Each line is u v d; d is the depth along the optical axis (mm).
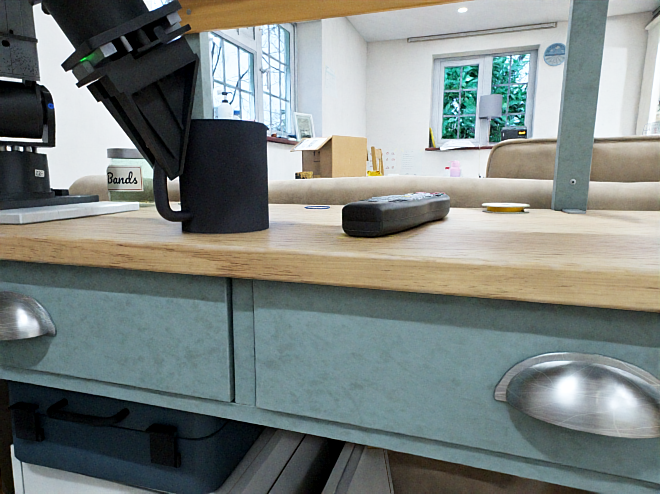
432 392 319
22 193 543
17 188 543
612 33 3834
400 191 753
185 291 373
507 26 4034
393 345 323
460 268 280
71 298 414
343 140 2004
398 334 320
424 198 458
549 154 803
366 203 368
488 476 785
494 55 4287
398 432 332
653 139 774
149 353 395
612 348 279
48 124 552
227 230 393
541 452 302
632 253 297
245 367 372
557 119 4049
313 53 3262
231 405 382
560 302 266
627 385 267
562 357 286
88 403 556
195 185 389
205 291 367
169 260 349
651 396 265
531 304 289
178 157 372
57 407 551
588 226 446
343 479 607
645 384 270
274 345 354
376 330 325
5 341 449
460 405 314
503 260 275
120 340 403
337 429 353
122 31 300
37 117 535
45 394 573
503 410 305
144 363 398
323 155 2011
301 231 412
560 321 286
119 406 543
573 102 603
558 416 270
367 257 299
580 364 280
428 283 288
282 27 3093
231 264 332
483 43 4143
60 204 585
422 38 4268
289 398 357
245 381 374
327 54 3354
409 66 4374
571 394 269
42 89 569
